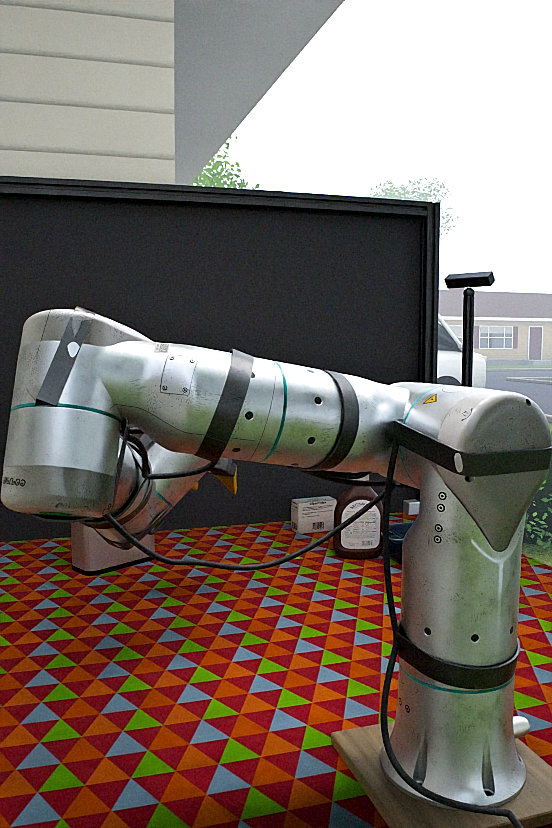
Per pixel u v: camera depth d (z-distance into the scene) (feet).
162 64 5.641
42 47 5.364
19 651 3.565
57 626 3.893
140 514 2.892
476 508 2.168
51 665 3.413
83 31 5.439
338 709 3.010
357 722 2.902
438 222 6.231
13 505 1.936
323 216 6.053
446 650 2.275
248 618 4.027
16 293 5.397
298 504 5.788
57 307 5.496
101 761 2.616
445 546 2.243
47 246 5.428
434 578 2.277
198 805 2.364
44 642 3.679
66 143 5.490
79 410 1.965
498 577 2.243
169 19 5.620
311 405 2.204
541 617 4.007
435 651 2.294
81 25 5.430
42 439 1.924
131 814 2.312
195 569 4.903
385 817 2.268
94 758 2.635
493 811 2.144
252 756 2.659
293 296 6.046
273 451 2.213
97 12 5.454
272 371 2.202
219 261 5.831
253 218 5.878
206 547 5.434
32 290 5.429
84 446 1.954
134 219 5.599
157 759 2.635
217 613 4.101
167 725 2.878
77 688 3.185
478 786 2.275
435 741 2.316
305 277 6.061
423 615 2.317
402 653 2.403
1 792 2.414
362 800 2.390
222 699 3.097
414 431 2.298
